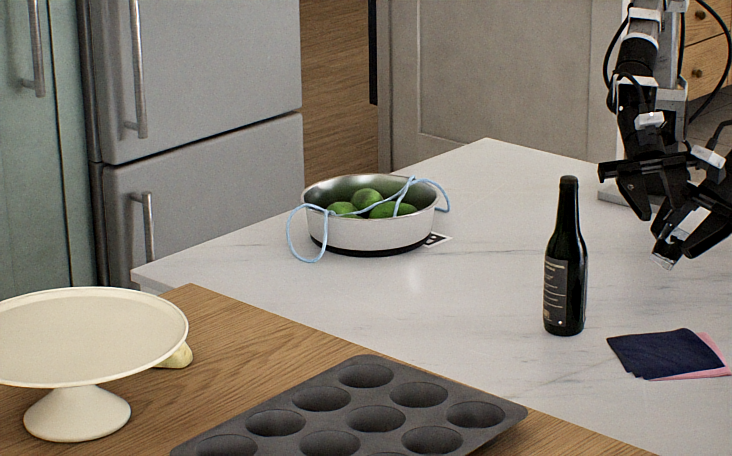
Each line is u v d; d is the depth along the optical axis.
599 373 2.150
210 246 2.613
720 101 6.392
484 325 2.304
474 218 2.719
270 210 3.962
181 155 3.697
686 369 2.142
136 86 3.479
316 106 6.401
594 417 2.031
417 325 2.307
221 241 2.634
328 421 1.854
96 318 1.952
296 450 1.790
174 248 3.748
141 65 3.464
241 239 2.641
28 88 3.438
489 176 2.925
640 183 2.332
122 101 3.528
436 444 1.841
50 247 3.584
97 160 3.597
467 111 5.088
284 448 1.794
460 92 5.086
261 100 3.850
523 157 3.026
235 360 2.086
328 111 6.333
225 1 3.689
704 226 2.267
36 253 3.558
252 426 1.870
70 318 1.953
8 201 3.467
